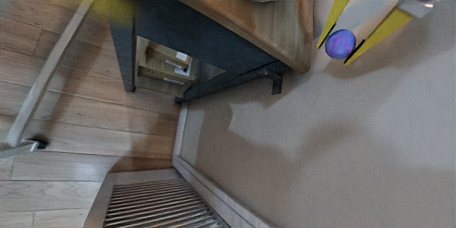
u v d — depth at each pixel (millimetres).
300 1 234
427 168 136
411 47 160
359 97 199
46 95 573
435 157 133
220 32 211
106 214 394
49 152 577
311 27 252
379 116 177
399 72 167
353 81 208
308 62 242
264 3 185
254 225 287
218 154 478
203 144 582
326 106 235
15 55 517
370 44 153
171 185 630
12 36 510
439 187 127
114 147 715
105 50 693
